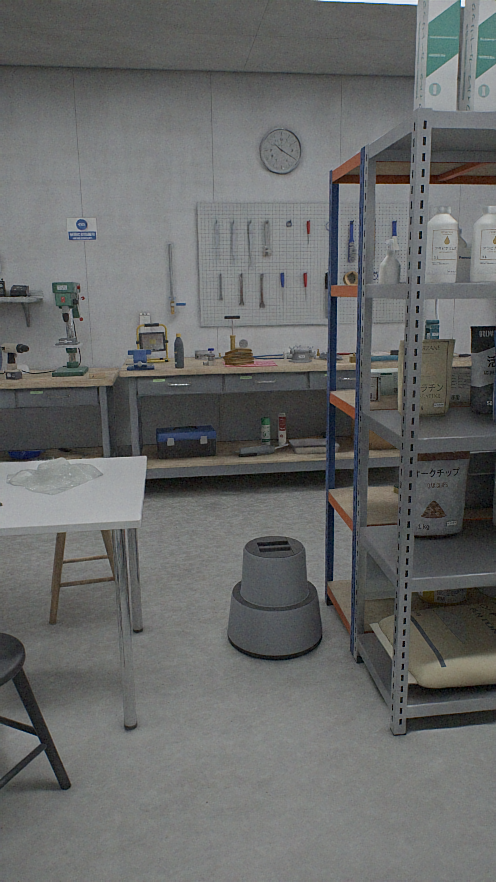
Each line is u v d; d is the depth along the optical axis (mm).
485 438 1915
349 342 5110
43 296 4737
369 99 4736
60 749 2059
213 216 4747
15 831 1749
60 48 4091
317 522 4014
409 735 2100
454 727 2135
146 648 2632
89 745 2075
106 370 4702
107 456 4389
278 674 2442
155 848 1689
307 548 3616
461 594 2725
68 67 4437
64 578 3283
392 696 2092
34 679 2432
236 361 4327
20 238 4632
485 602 2755
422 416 2194
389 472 5069
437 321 4788
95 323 4826
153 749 2053
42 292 4723
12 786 1908
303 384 4393
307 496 4516
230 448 4838
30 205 4593
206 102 4597
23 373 4576
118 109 4533
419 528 2291
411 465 1900
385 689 2174
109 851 1682
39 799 1858
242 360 4330
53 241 4665
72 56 4234
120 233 4712
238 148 4691
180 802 1840
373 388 2488
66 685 2392
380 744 2061
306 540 3731
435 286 1796
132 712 2136
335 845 1691
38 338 4796
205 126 4631
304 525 3967
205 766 1977
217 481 4897
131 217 4698
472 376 2230
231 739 2094
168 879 1600
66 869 1632
